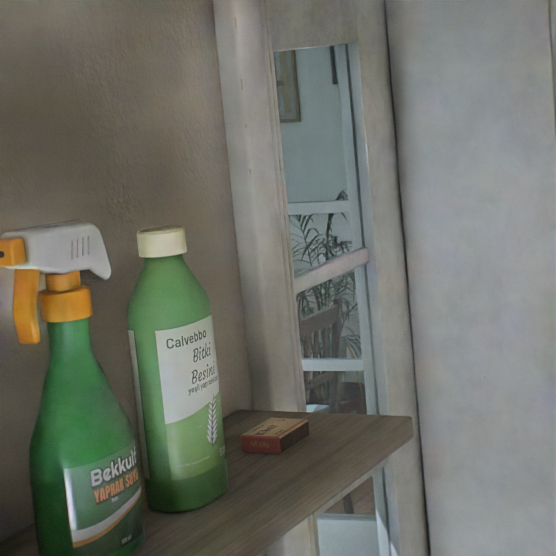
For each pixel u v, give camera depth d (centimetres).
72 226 93.3
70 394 93.0
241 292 133.6
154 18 121.0
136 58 118.6
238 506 105.0
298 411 139.8
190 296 103.8
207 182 128.4
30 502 105.7
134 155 118.1
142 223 119.1
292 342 138.8
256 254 132.3
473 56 223.2
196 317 104.3
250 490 108.4
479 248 228.4
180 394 103.1
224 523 101.6
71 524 92.5
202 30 127.9
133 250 117.9
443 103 226.8
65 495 92.3
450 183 228.6
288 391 137.0
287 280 137.9
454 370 234.1
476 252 228.7
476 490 236.2
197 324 104.3
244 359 134.0
